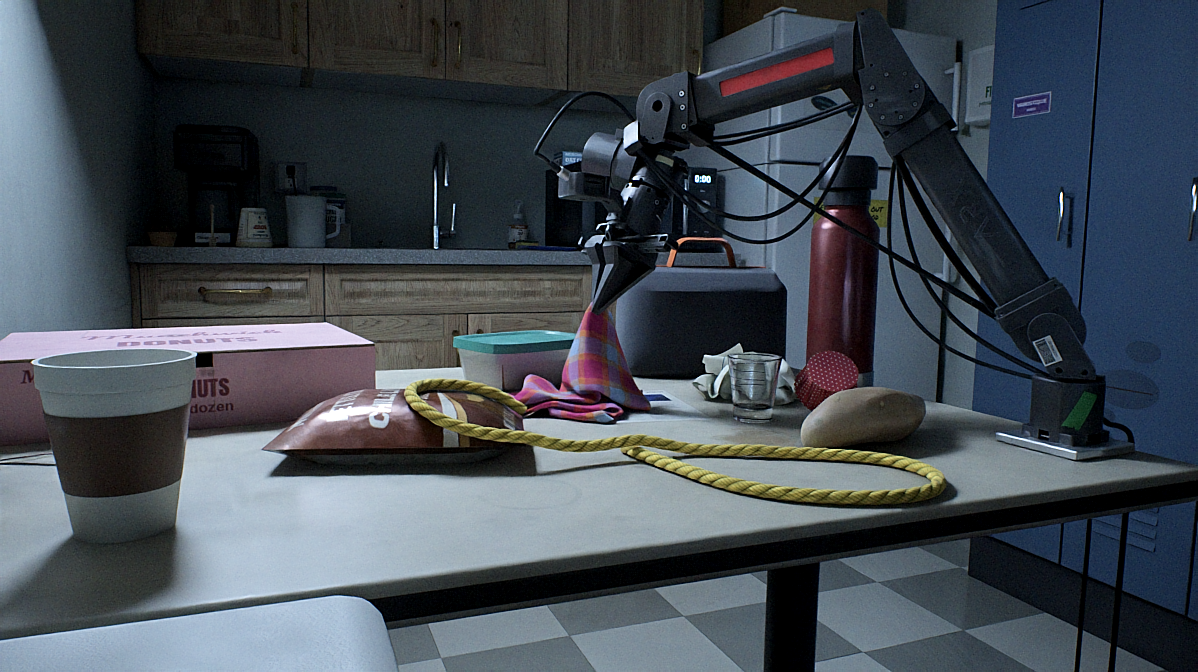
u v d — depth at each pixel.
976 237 0.761
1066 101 1.939
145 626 0.276
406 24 2.455
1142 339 1.781
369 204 2.788
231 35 2.283
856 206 0.993
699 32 2.817
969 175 0.759
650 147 0.916
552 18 2.619
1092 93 1.876
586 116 3.045
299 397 0.828
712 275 1.144
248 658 0.256
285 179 2.624
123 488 0.479
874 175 0.989
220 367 0.788
